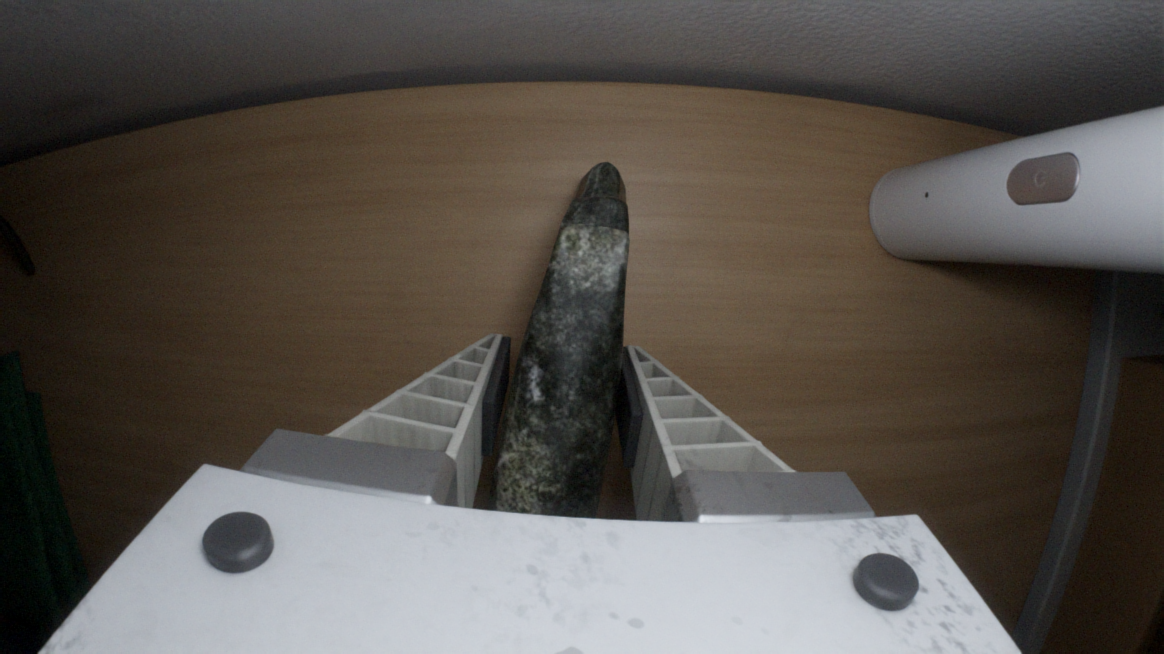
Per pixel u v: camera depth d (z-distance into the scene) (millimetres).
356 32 121
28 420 168
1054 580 201
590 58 150
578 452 100
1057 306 162
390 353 168
